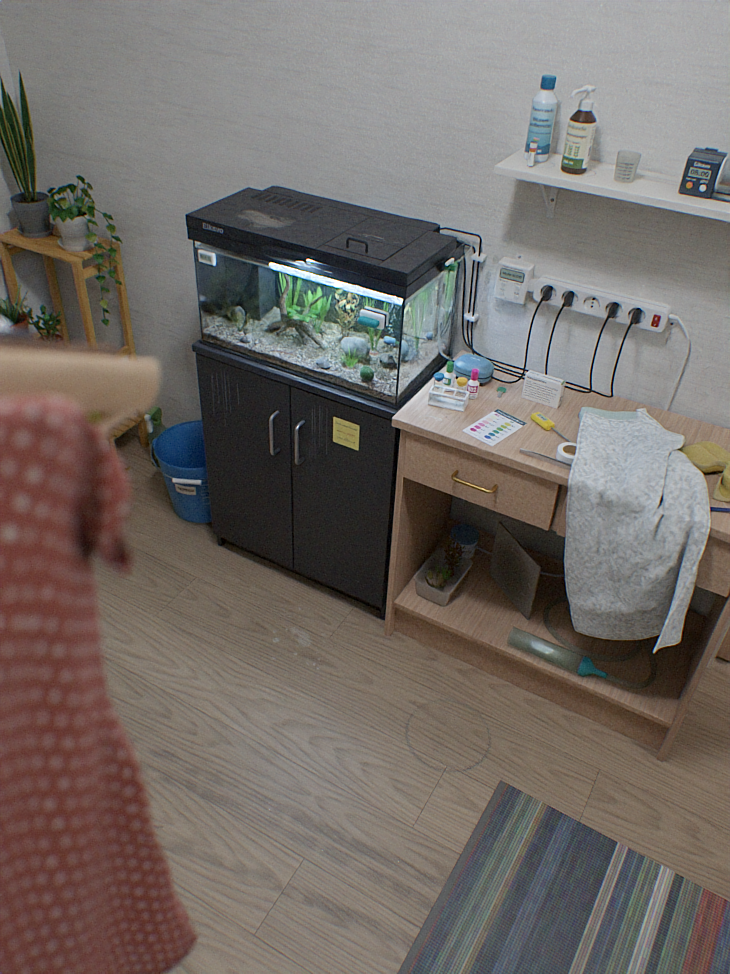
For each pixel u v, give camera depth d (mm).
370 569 2288
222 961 1654
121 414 461
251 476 2339
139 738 2059
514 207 1904
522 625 2227
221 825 1884
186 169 2334
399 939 1700
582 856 1853
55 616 386
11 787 405
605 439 1817
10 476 337
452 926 1720
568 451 1801
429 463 1921
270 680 2218
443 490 1943
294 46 1972
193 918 1718
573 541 1792
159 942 631
